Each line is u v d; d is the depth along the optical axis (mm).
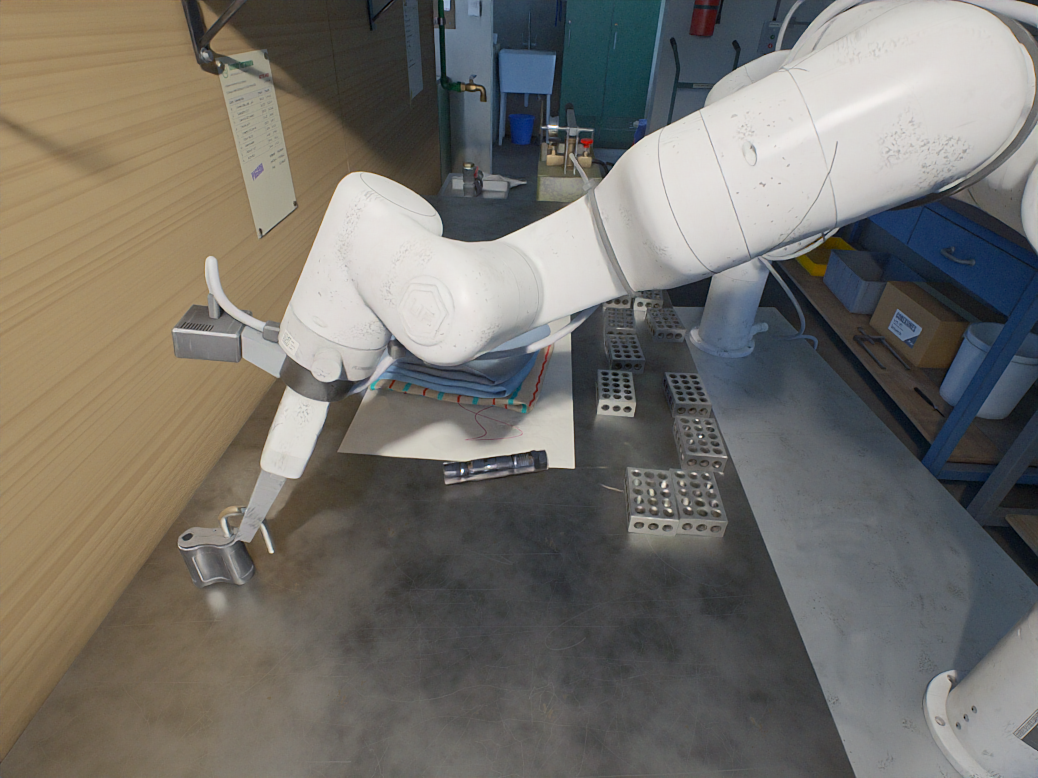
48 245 437
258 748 423
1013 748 469
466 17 3406
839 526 735
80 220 466
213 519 601
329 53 975
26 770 406
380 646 492
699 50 3445
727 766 424
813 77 249
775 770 423
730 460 708
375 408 769
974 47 223
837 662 582
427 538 590
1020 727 459
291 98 839
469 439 722
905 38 233
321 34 937
